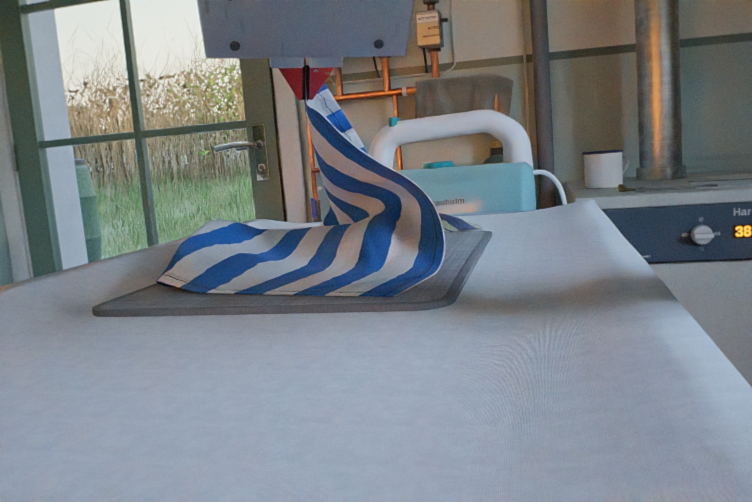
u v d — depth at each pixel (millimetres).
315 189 2006
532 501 141
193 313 365
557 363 230
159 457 184
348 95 1924
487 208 841
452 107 1862
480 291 371
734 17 1717
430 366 248
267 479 166
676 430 158
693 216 1241
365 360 261
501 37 1857
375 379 238
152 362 281
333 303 351
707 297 1257
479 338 279
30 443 200
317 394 227
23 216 2307
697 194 1233
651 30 1566
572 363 226
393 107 1906
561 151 1868
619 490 138
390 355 265
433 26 1768
